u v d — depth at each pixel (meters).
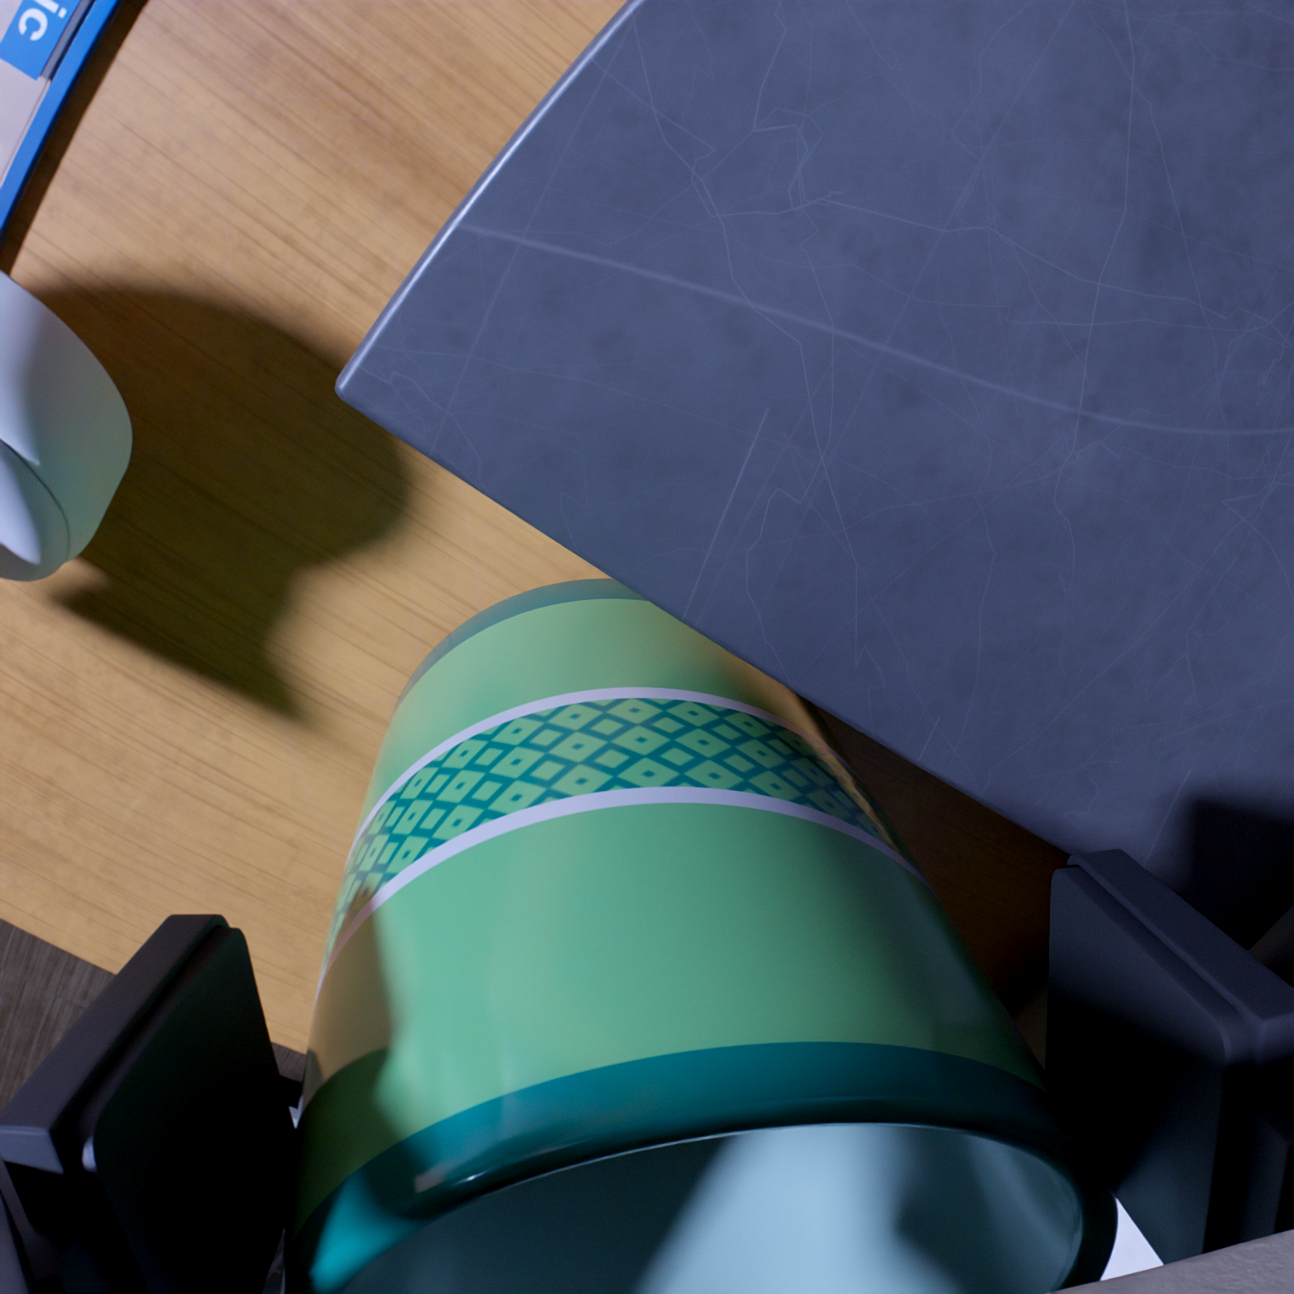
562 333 0.103
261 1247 0.073
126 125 0.103
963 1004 0.100
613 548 0.116
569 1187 0.139
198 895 0.155
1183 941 0.089
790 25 0.097
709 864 0.099
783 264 0.109
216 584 0.136
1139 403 0.135
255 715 0.147
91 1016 0.061
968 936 0.233
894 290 0.115
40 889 0.141
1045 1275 0.113
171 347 0.119
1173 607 0.153
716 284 0.107
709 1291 0.133
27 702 0.128
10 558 0.096
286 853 0.160
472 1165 0.067
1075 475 0.136
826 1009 0.086
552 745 0.114
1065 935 0.108
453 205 0.129
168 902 0.153
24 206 0.101
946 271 0.117
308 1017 0.175
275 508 0.136
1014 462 0.132
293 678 0.148
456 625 0.156
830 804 0.122
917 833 0.213
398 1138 0.070
